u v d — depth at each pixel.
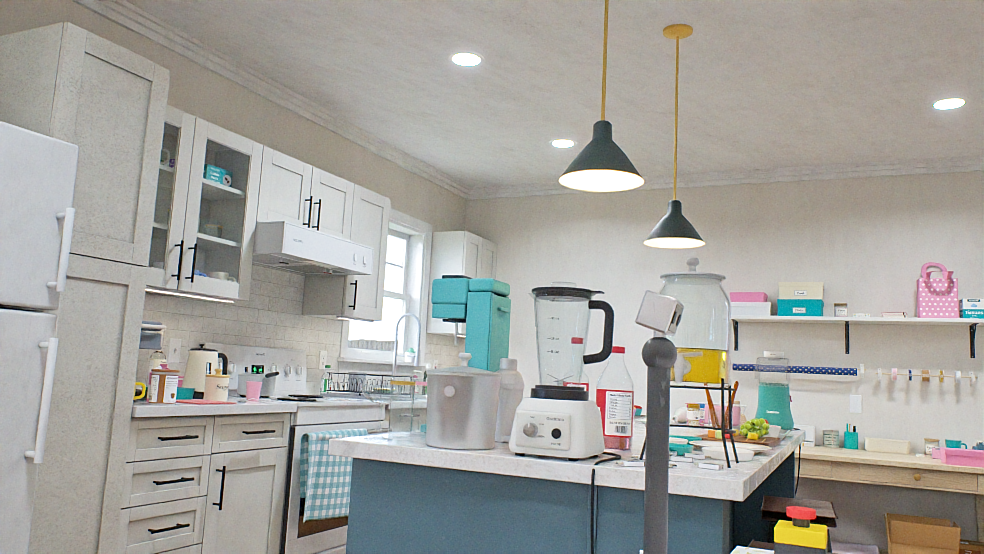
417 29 3.430
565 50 3.569
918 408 4.775
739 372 5.256
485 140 5.007
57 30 2.458
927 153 4.800
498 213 6.225
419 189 5.673
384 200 4.683
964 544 4.284
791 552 1.096
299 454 3.416
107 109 2.580
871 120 4.273
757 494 3.329
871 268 5.001
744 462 1.782
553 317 1.701
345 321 4.795
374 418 3.978
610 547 1.544
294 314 4.370
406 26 3.406
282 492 3.360
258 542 3.232
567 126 4.644
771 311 5.181
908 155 4.860
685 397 5.385
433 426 1.765
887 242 4.984
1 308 2.120
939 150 4.730
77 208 2.476
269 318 4.182
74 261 2.455
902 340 4.866
